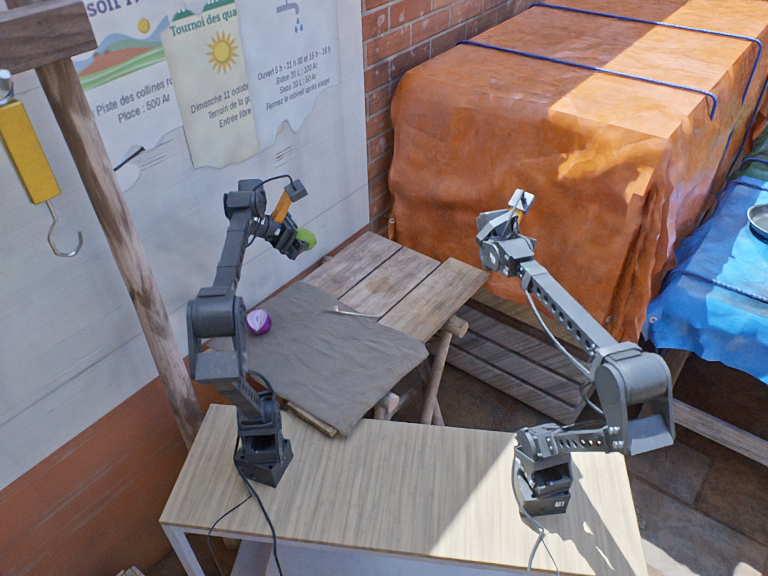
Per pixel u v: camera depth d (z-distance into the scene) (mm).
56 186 829
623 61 1822
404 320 1649
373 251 1901
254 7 1342
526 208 1235
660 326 1699
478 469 1319
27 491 1369
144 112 1227
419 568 1604
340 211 1931
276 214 1355
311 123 1652
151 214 1344
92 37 875
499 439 1379
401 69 1890
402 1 1760
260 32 1383
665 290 1676
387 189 2108
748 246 1773
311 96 1605
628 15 2186
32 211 1125
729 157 2366
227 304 916
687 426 2034
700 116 1565
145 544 1798
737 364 1618
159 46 1195
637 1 2323
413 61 1926
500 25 2129
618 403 817
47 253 1182
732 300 1590
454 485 1290
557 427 1136
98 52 1103
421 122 1822
